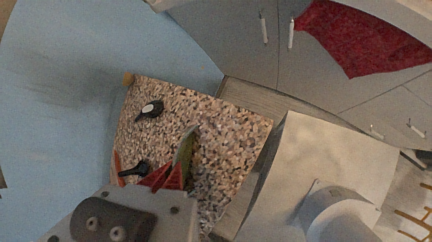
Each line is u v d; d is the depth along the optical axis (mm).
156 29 423
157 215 56
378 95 216
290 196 206
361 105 339
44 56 128
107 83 367
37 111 157
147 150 288
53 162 232
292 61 434
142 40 403
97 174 436
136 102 341
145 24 371
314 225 120
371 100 263
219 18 374
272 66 564
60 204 251
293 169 213
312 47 292
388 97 175
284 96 886
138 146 310
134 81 370
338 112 554
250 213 238
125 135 357
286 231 192
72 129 293
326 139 186
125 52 372
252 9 273
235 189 180
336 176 165
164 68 569
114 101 424
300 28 241
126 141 350
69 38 173
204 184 206
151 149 280
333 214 107
